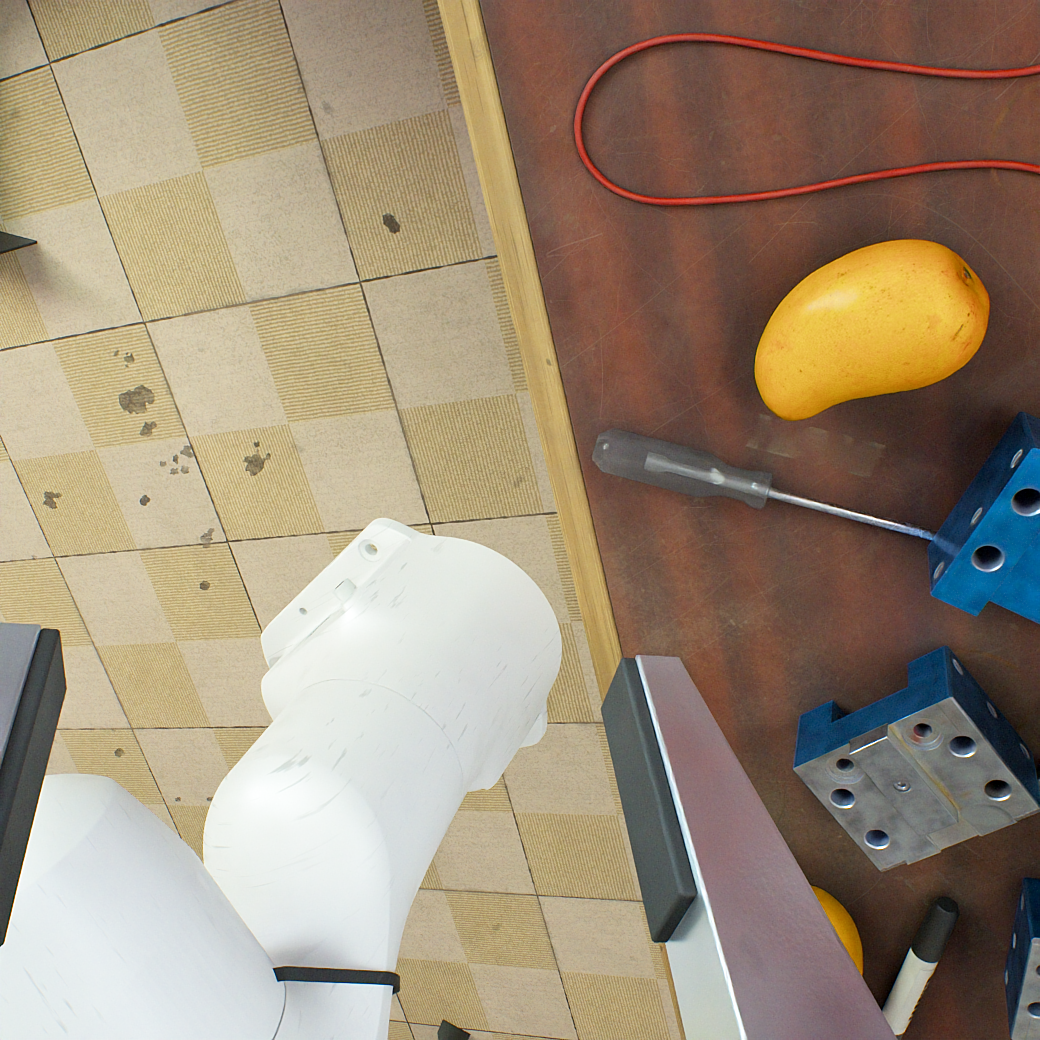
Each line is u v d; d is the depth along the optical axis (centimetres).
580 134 52.1
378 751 50.3
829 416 55.0
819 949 10.2
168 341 128.1
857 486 56.2
